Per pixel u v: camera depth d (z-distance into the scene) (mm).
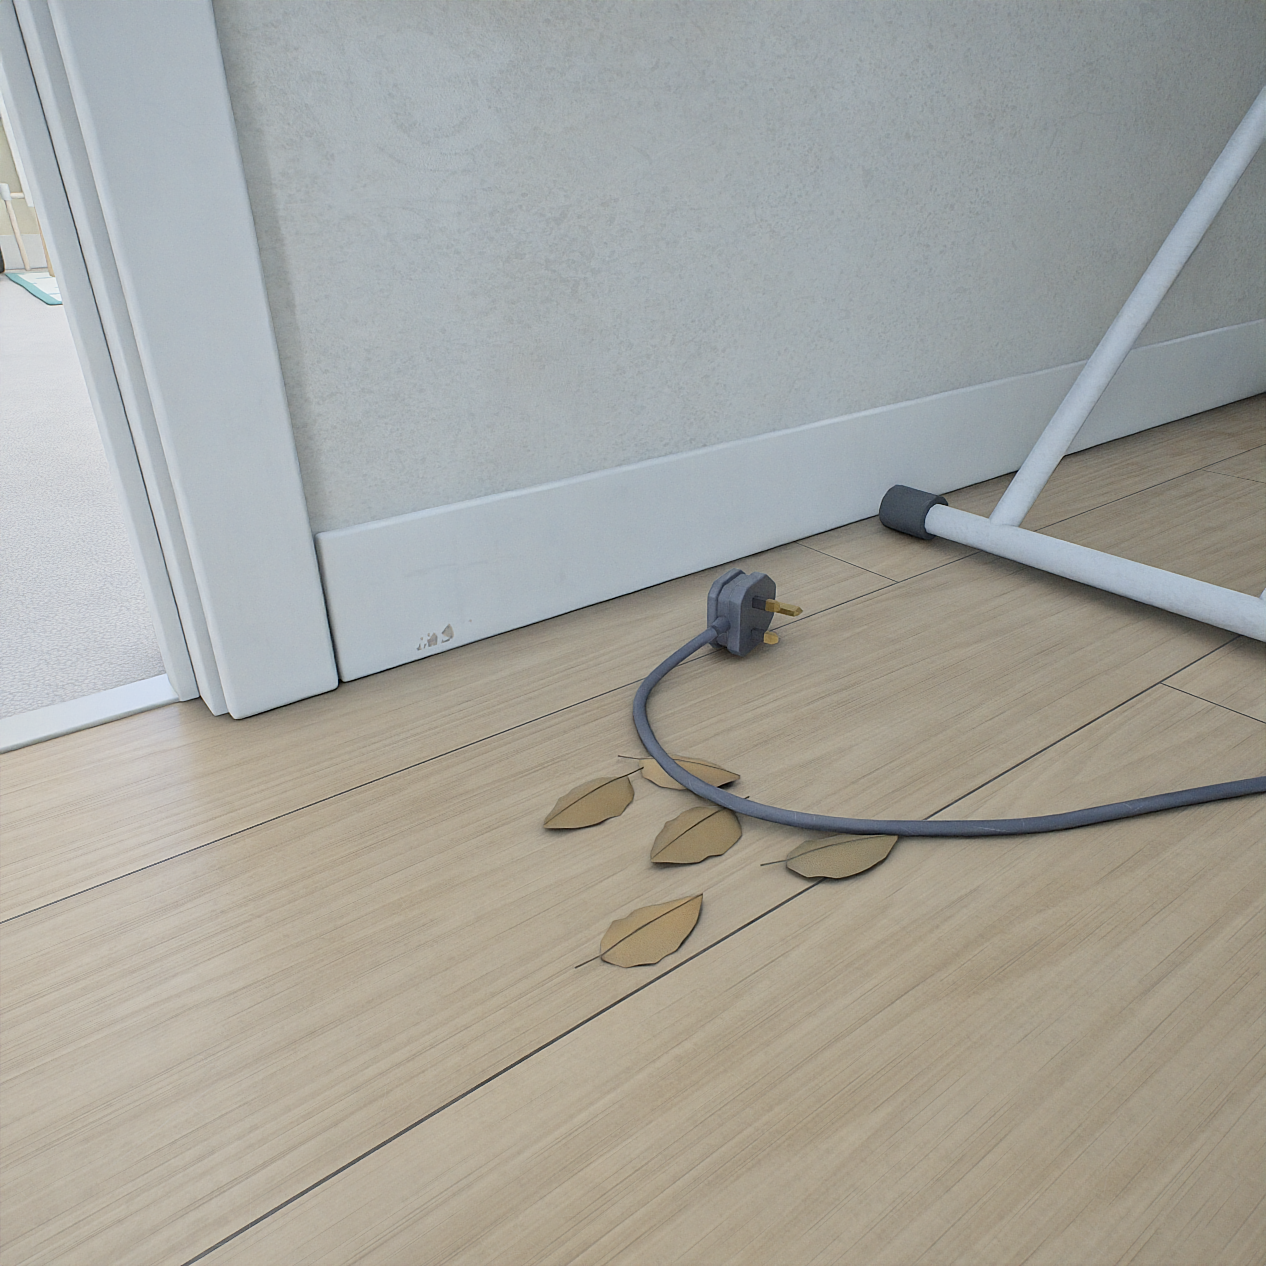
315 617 537
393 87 477
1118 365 719
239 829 446
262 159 454
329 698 555
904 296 757
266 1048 336
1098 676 564
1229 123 949
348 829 445
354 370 515
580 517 630
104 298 440
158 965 371
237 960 373
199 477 474
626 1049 332
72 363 1519
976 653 593
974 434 867
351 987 359
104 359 469
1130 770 478
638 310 610
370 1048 335
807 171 653
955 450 858
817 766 485
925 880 407
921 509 751
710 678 569
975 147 745
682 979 360
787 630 626
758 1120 307
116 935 386
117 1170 297
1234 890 400
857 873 412
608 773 482
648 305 614
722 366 670
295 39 445
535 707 542
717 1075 322
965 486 889
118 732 525
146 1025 346
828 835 435
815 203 668
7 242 2869
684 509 684
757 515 733
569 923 387
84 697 554
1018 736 507
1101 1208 282
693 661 589
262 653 526
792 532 764
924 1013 344
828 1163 294
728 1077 322
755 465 712
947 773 478
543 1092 318
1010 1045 332
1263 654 586
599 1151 299
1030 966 364
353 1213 283
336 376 510
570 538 632
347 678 569
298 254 478
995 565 720
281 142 456
